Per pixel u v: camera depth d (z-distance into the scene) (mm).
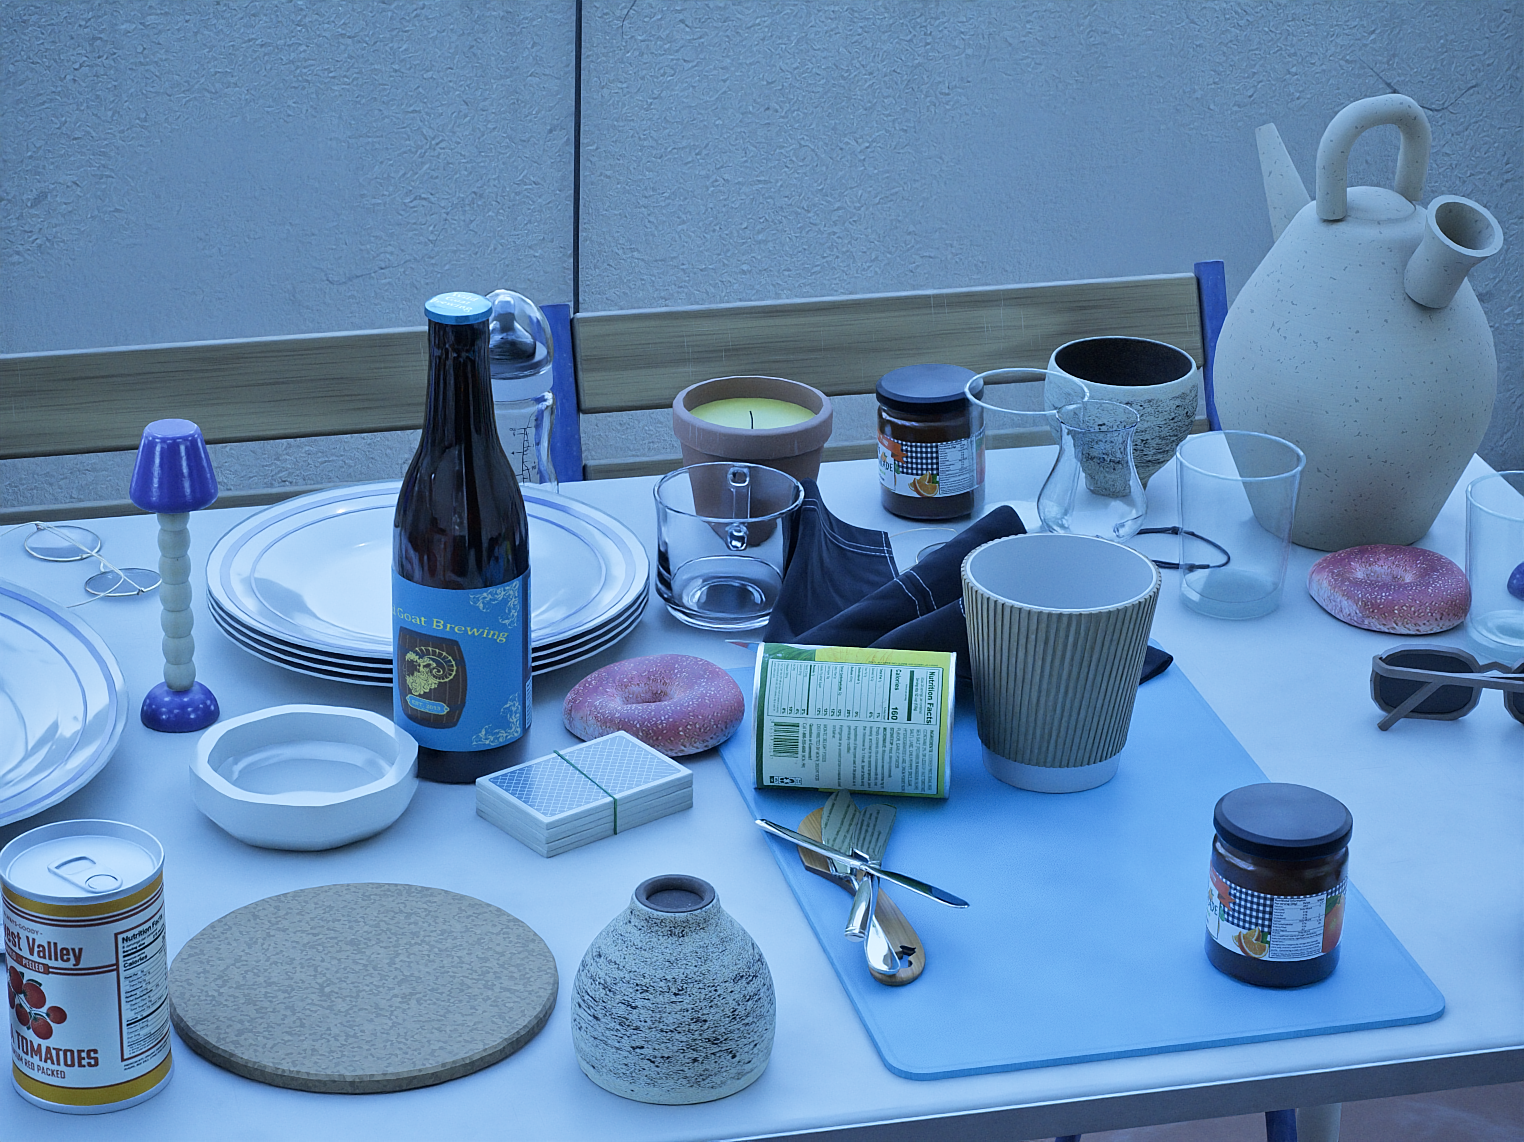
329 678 2089
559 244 3530
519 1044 1781
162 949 1726
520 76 3457
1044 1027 1805
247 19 3375
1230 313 2327
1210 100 3633
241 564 2193
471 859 1951
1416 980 1852
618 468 2458
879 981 1837
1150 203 3661
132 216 3420
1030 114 3594
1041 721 1998
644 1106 1742
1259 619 2237
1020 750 2012
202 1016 1786
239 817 1940
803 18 3501
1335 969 1860
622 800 1974
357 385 2417
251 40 3383
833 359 2493
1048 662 1978
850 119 3551
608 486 2396
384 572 2217
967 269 3641
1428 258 2235
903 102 3558
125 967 1704
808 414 2319
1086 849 1966
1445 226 2247
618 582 2180
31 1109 1728
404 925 1868
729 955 1741
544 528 2255
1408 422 2259
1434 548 2337
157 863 1722
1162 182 3655
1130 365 2424
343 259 3485
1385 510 2299
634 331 2463
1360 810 2021
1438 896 1938
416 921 1871
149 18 3353
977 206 3618
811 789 2004
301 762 2025
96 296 3441
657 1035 1727
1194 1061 1788
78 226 3412
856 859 1909
